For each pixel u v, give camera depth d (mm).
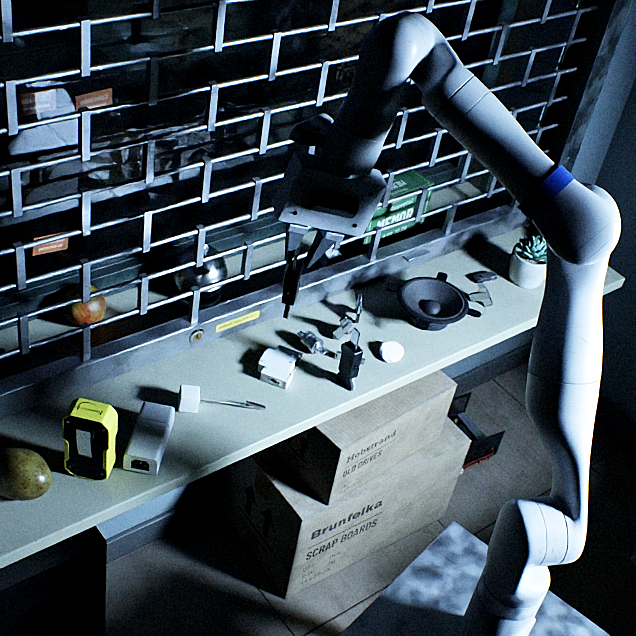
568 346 1241
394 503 2056
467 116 1188
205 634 1943
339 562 2073
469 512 2281
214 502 2143
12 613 1540
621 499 2382
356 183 1318
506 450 2450
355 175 1303
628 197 2300
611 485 2415
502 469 2399
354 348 1642
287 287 1414
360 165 1279
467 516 2272
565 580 2174
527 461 2432
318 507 1892
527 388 1286
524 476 2393
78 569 1580
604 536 2286
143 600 1979
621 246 2359
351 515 1971
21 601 1536
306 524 1883
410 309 1802
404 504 2088
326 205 1312
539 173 1176
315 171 1289
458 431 2105
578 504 1302
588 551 2245
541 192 1177
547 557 1303
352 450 1828
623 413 2512
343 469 1849
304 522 1874
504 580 1349
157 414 1533
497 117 1187
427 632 1526
